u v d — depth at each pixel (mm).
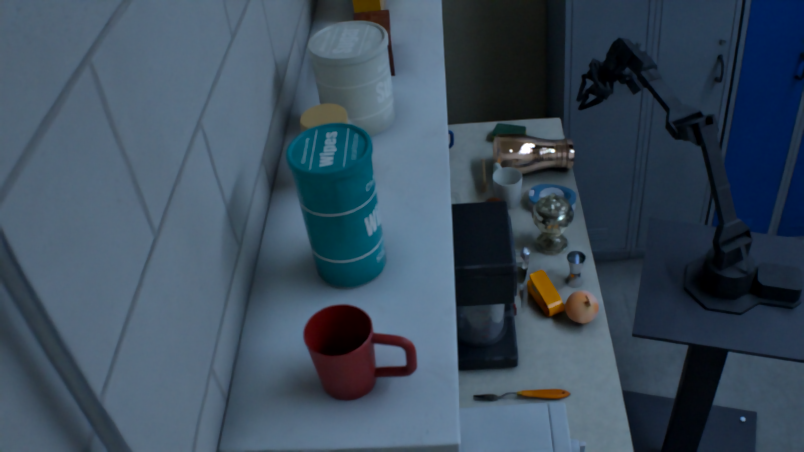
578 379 1712
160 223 768
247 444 888
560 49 2687
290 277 1087
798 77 2591
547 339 1807
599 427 1614
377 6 1606
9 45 498
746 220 3061
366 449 873
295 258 1115
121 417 644
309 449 877
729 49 2553
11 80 500
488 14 2977
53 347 487
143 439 684
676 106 1860
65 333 560
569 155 2201
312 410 916
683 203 3011
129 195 696
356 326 931
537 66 3128
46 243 542
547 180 2235
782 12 2442
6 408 471
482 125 2468
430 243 1111
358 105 1272
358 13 1502
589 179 2941
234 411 925
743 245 1812
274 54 1305
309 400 928
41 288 530
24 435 489
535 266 1986
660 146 2830
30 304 461
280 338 1005
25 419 493
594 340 1789
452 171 2307
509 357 1734
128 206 692
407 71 1469
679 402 2196
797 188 2946
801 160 2853
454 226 1637
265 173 1205
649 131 2788
